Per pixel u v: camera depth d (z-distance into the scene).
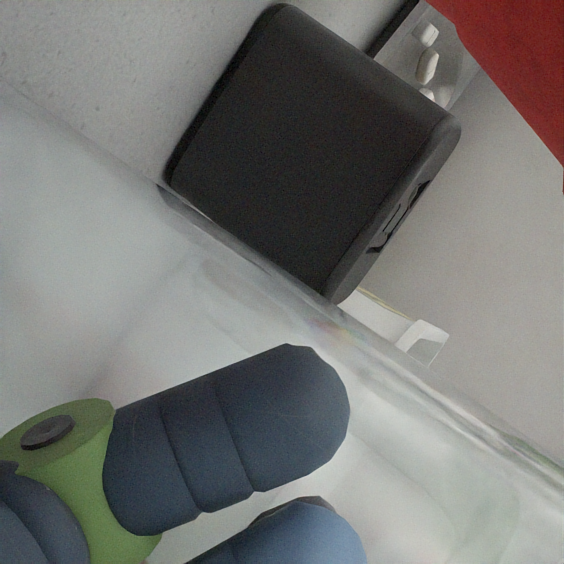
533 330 0.524
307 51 0.247
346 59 0.245
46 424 0.092
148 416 0.089
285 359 0.091
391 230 0.263
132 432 0.088
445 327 0.534
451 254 0.537
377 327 0.303
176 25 0.218
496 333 0.528
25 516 0.082
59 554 0.082
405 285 0.541
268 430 0.087
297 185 0.250
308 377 0.090
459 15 0.055
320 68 0.246
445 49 0.422
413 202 0.266
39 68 0.184
